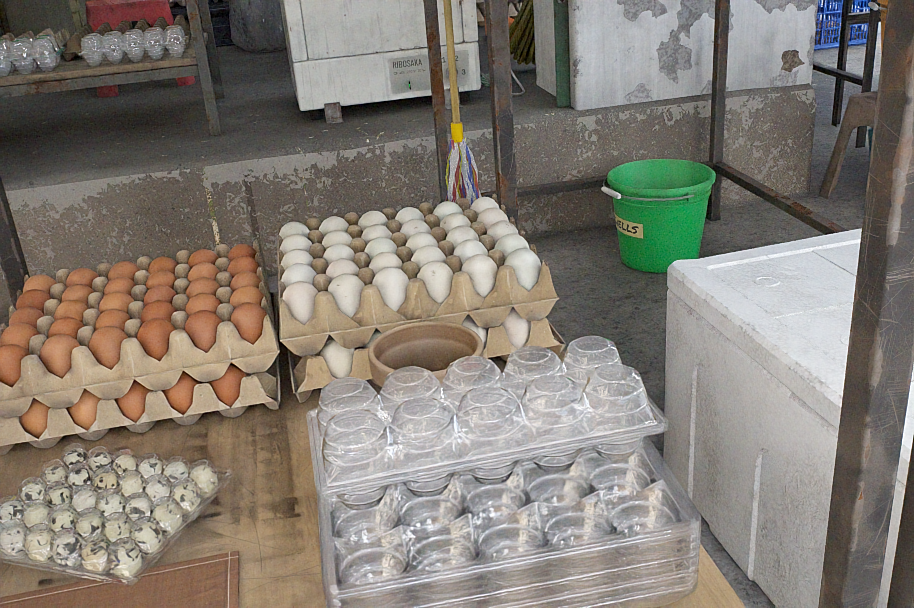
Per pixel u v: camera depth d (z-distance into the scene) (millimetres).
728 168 2149
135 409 954
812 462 935
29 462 944
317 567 763
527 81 2505
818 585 964
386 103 2387
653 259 1980
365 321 990
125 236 2043
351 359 994
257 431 965
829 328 1009
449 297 1009
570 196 2235
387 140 2092
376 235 1137
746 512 1096
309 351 978
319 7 2147
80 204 1995
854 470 521
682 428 1236
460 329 932
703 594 701
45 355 939
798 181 2352
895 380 494
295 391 984
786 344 979
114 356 952
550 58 2303
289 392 1036
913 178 446
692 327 1153
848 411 518
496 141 1257
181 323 993
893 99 439
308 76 2204
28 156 2158
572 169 2208
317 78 2210
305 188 2087
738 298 1089
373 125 2176
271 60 3161
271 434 958
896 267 465
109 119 2471
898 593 585
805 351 961
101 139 2261
